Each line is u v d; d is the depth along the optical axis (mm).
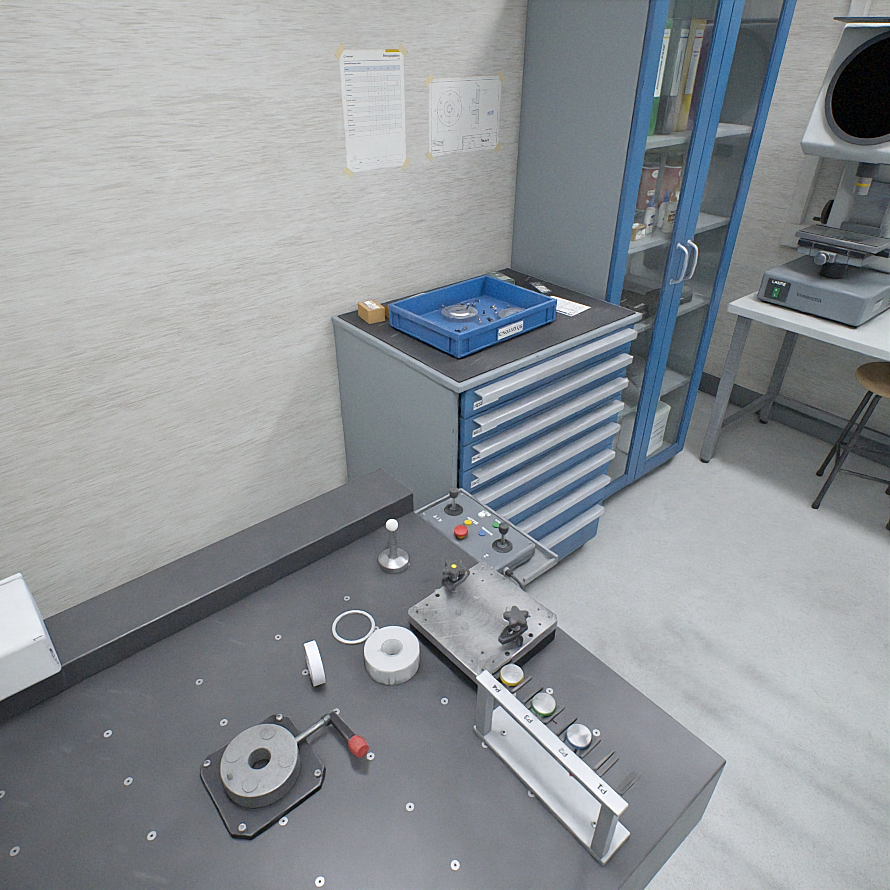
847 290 2389
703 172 2130
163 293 1609
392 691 1080
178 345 1691
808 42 2691
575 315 1967
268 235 1724
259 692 1077
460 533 1452
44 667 1013
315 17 1565
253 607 1235
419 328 1775
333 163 1757
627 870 851
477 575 1238
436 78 1851
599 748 996
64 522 1695
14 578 1092
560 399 1906
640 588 2370
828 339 2382
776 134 2907
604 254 2044
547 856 865
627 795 935
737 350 2726
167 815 908
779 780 1765
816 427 3236
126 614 1147
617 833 879
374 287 2025
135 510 1814
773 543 2583
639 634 2189
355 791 938
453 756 984
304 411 2054
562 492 2156
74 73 1307
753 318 2573
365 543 1390
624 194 1916
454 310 1921
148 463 1779
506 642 1073
